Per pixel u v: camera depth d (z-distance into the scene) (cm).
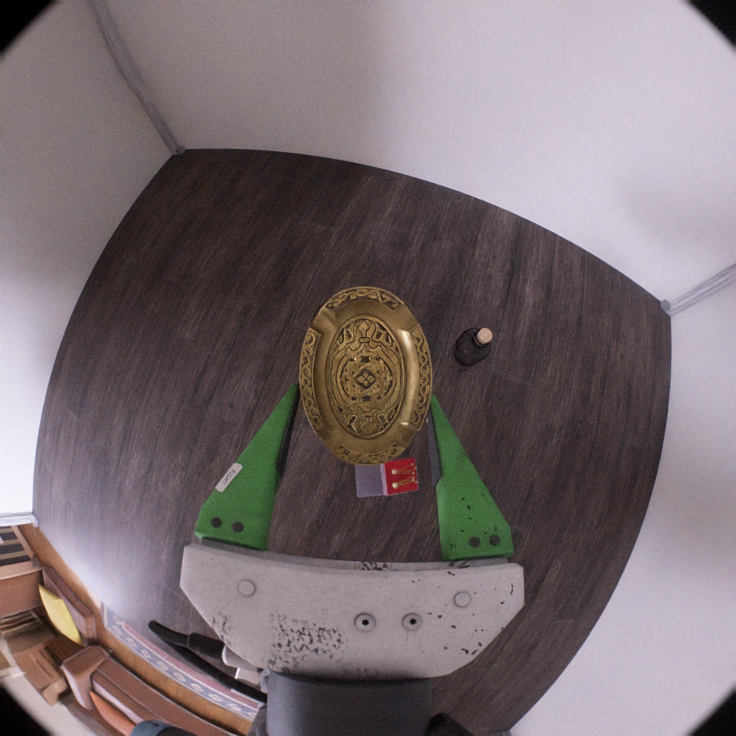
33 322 33.3
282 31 22.2
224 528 10.0
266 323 42.4
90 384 40.7
